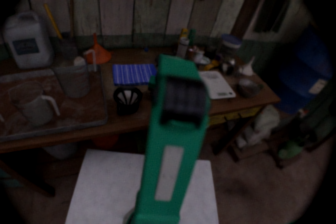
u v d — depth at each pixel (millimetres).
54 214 994
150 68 875
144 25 944
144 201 276
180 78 216
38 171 965
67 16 766
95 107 657
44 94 658
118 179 637
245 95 851
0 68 725
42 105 620
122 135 1252
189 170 252
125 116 655
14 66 750
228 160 1500
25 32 616
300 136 1565
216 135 1393
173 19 969
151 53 1008
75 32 843
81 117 615
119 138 1231
